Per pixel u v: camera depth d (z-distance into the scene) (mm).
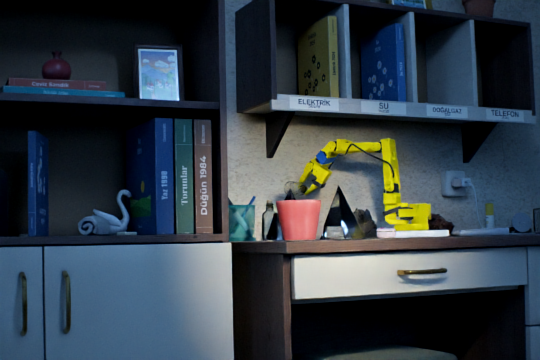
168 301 1895
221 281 1953
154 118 1963
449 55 2555
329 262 1886
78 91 1904
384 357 2080
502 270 2098
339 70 2298
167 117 2114
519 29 2590
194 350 1914
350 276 1907
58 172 2128
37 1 2069
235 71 2386
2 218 1969
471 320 2343
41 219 1870
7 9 2097
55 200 2120
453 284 2030
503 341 2217
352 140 2536
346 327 2431
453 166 2693
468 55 2470
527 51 2558
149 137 1995
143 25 2251
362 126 2555
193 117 2125
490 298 2269
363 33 2573
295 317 2363
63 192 2130
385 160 2198
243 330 2059
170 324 1894
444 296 2461
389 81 2395
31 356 1757
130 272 1862
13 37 2100
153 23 2264
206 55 2089
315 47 2344
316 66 2338
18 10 2109
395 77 2366
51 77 1948
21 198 2084
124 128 2210
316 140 2483
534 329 2132
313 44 2356
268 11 2184
